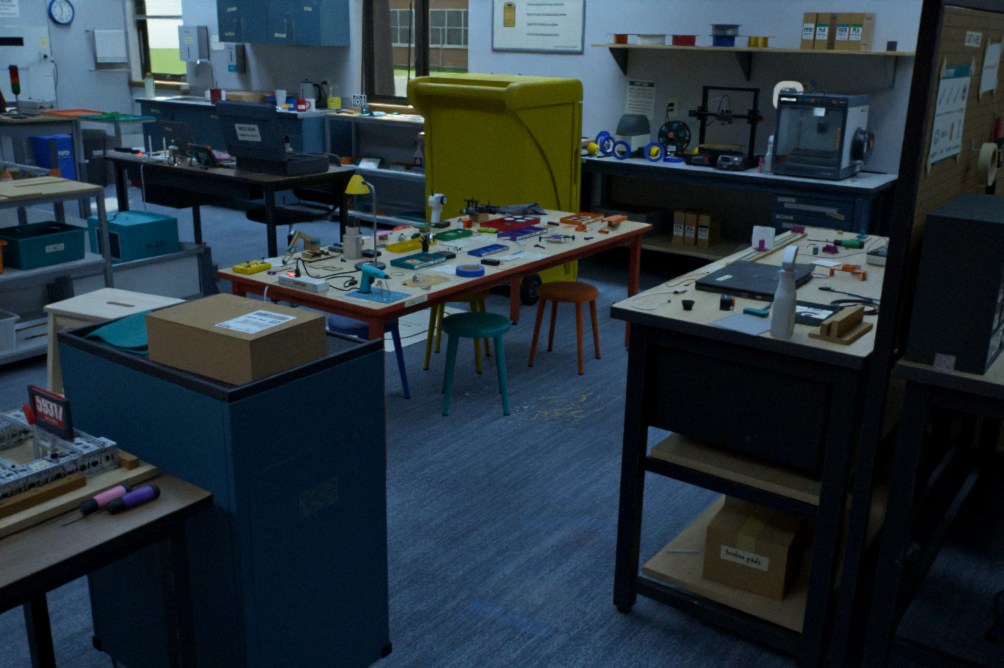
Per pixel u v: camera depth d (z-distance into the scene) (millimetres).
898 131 5632
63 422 1809
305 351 1936
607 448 3773
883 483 3205
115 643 2252
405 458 3650
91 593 2266
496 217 4870
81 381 2064
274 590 1953
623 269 6661
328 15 7758
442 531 3122
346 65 8096
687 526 3185
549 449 3754
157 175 5992
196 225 6839
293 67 8474
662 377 2498
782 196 5463
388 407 4140
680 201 6563
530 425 3980
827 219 5342
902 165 1945
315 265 3795
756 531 2552
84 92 9553
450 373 4022
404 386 4215
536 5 6869
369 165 7762
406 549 3009
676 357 2460
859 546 2189
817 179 5408
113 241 5825
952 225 1944
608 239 4425
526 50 7000
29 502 1647
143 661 2191
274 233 5512
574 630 2617
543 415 4087
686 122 6404
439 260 3879
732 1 6035
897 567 2186
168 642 1829
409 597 2755
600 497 3372
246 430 1811
